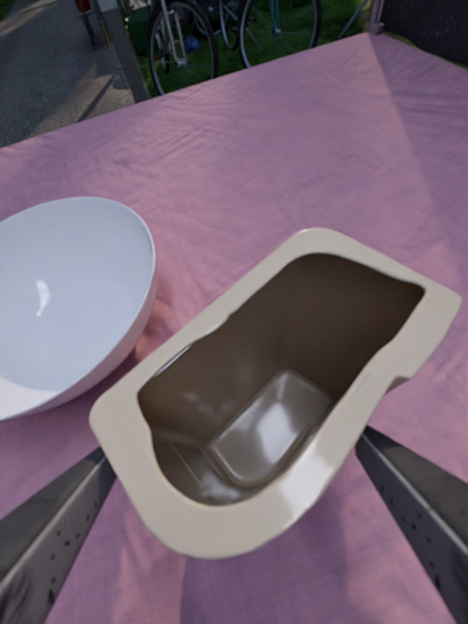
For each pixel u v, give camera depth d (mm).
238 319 117
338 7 3012
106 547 225
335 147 454
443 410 239
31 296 349
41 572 57
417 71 543
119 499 241
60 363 312
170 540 69
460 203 354
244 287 107
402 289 106
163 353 98
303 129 495
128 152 547
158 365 95
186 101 626
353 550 201
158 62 3010
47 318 348
